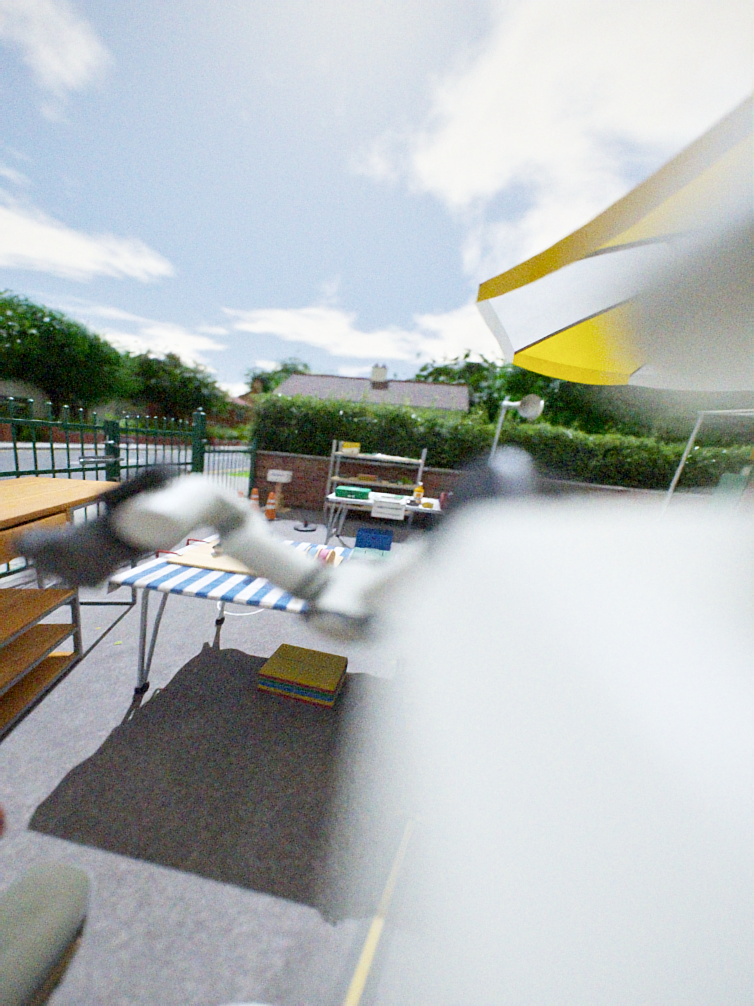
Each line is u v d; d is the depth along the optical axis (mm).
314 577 417
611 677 51
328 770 1148
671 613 60
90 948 713
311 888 842
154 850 887
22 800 973
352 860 906
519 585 86
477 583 101
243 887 832
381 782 1125
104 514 377
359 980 699
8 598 1338
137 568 1311
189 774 1091
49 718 1244
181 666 1581
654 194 625
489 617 84
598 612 64
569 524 125
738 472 4754
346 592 416
